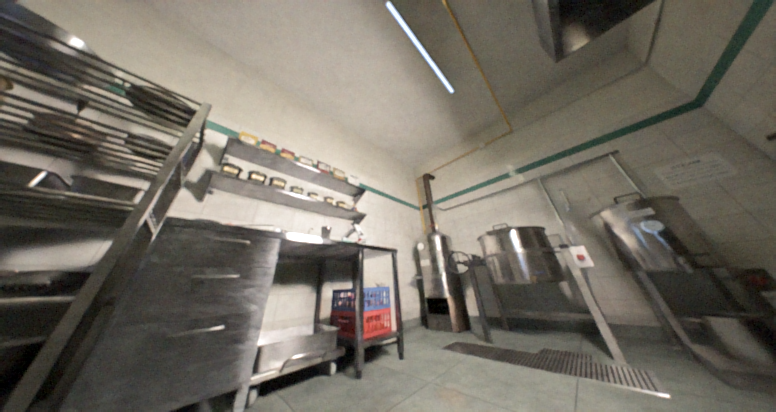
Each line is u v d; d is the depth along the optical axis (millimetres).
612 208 1365
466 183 2880
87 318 869
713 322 882
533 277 1357
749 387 759
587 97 2118
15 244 817
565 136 2158
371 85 2234
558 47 1221
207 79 1644
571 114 2179
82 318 623
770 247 1201
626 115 1851
